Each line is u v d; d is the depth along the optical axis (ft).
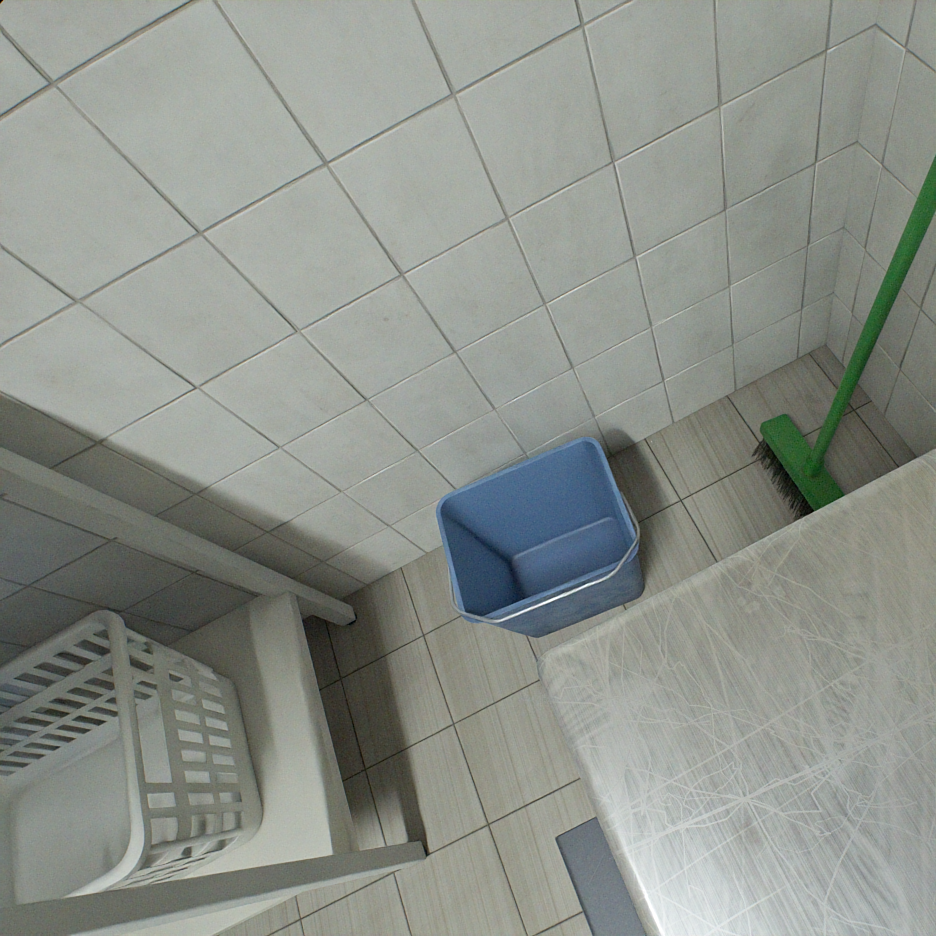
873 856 0.479
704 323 3.596
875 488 0.584
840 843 0.486
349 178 2.132
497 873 3.552
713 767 0.525
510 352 3.143
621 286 3.089
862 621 0.542
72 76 1.617
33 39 1.514
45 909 1.678
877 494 0.579
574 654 0.585
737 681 0.546
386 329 2.710
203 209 2.017
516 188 2.424
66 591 3.177
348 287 2.468
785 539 0.583
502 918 3.462
